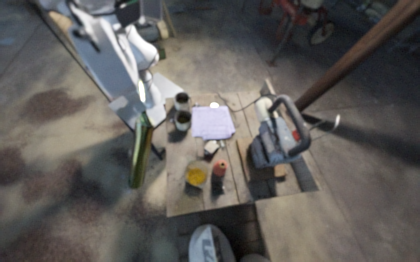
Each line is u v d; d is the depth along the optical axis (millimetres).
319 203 1338
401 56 2709
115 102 1011
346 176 1484
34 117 1564
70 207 1188
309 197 1358
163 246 1107
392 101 2086
